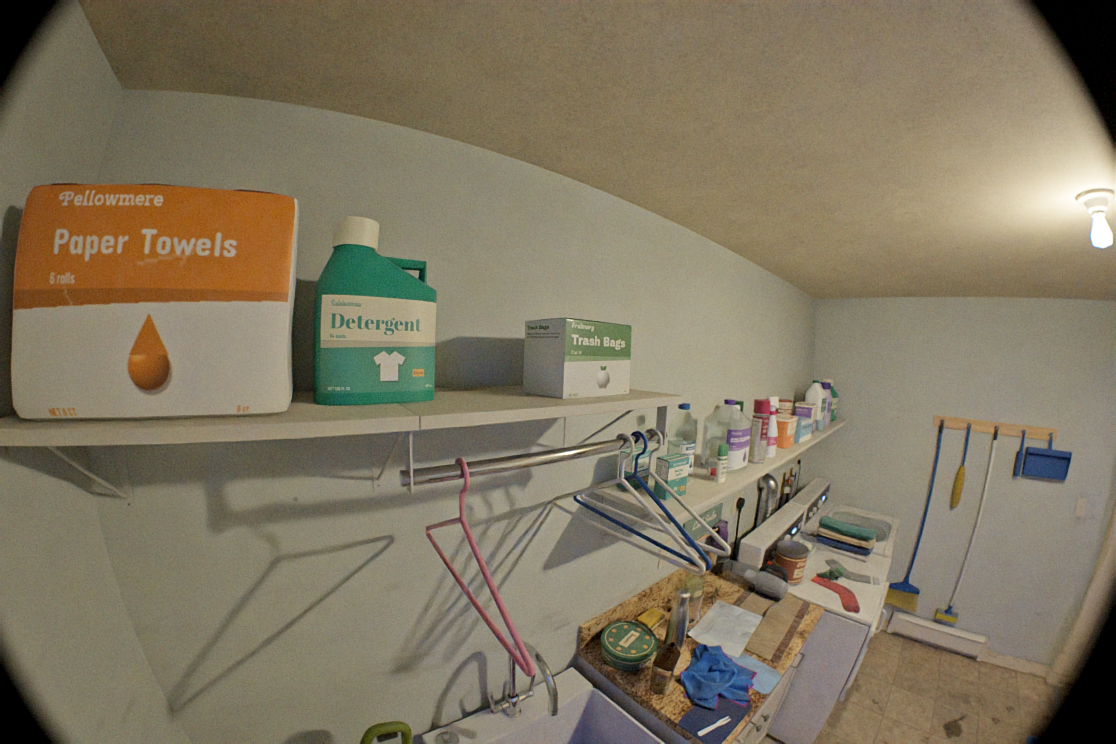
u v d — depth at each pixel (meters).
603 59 0.498
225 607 0.535
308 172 0.600
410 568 0.782
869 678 1.445
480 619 0.901
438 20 0.408
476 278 0.838
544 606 1.032
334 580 0.678
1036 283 0.964
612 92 0.586
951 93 0.334
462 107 0.644
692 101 0.582
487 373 0.873
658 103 0.604
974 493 1.471
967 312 1.542
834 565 1.469
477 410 0.527
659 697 0.882
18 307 0.181
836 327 2.314
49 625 0.193
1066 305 0.985
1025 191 0.459
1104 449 0.763
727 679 0.900
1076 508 0.876
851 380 2.230
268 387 0.381
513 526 0.945
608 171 0.919
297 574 0.631
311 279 0.631
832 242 1.214
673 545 1.422
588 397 0.725
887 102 0.428
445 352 0.808
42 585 0.207
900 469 1.911
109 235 0.247
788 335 2.054
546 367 0.720
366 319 0.518
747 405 1.724
